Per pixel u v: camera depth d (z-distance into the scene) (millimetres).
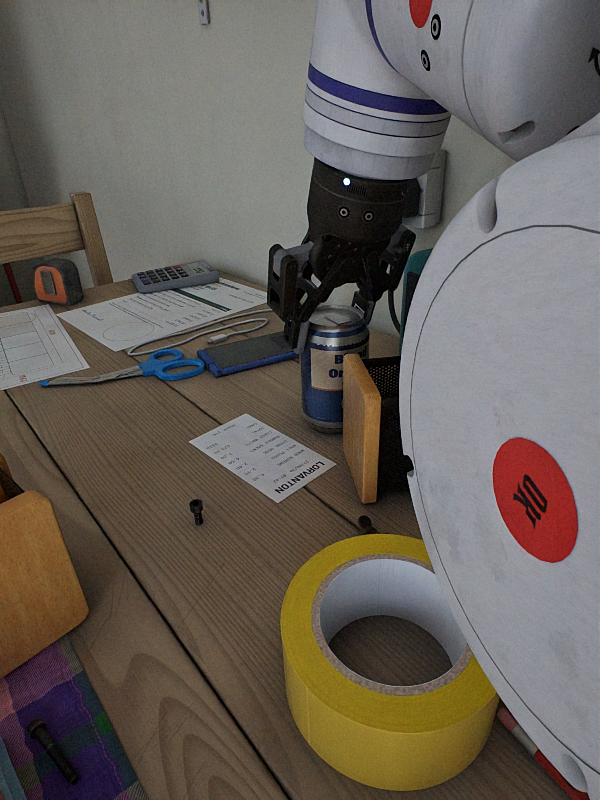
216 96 895
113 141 1278
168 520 409
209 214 1046
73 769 252
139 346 707
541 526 122
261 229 926
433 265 150
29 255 935
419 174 355
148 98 1076
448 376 152
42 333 758
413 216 610
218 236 1048
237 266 1031
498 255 121
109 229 1501
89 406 569
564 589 118
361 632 319
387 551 309
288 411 549
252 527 400
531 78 180
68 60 1322
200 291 911
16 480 458
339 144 334
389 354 666
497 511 139
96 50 1184
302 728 263
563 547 115
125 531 400
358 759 238
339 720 230
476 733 239
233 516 411
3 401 584
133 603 341
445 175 609
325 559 305
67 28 1263
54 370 649
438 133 336
